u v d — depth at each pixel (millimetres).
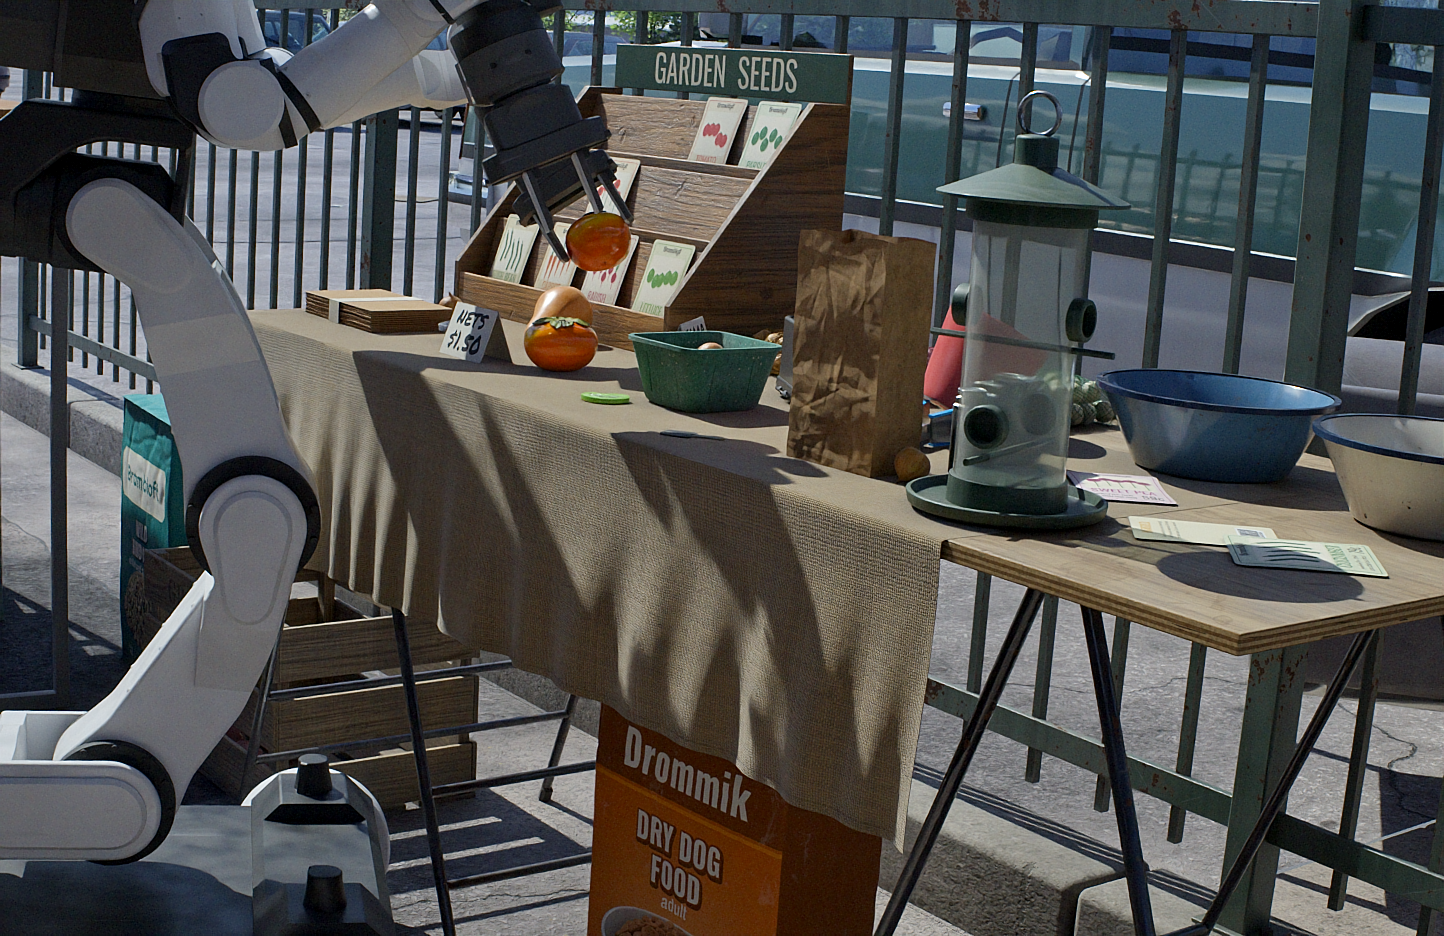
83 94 2001
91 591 3999
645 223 2523
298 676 2816
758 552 1677
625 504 1828
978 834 2658
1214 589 1399
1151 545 1526
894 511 1586
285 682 2814
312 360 2319
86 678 3451
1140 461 1834
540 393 2034
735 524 1700
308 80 1842
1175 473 1801
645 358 1999
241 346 2073
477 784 2357
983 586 2706
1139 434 1809
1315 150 2192
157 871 2247
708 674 1735
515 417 1966
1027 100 1545
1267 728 2306
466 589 2038
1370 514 1628
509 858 2811
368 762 2912
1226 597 1379
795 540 1637
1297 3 2215
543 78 1900
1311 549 1515
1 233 2002
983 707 1585
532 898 2680
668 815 2095
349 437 2245
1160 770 2468
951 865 2674
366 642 2871
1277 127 4045
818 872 2002
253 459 2095
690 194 2462
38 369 5834
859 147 5082
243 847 2339
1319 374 2218
